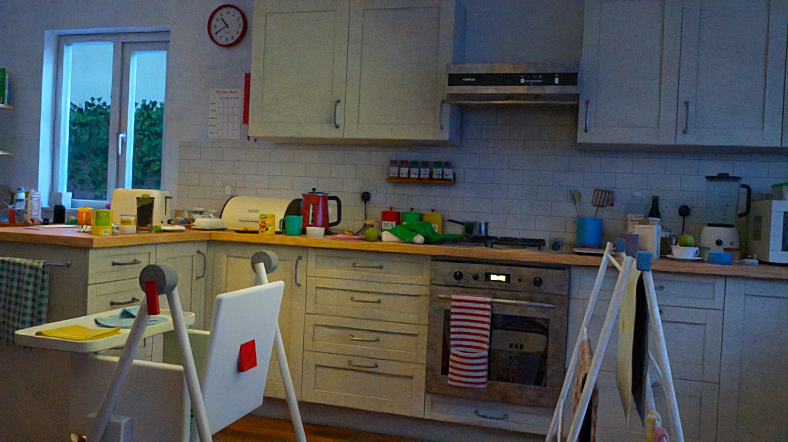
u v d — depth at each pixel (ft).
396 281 9.504
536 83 9.292
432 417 9.366
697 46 9.132
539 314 8.860
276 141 11.805
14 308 7.935
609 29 9.479
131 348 4.715
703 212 10.098
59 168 13.905
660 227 8.789
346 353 9.721
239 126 12.306
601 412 8.753
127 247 8.505
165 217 10.186
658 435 4.887
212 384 4.999
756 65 8.951
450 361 8.898
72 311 7.903
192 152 12.570
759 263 8.884
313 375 9.868
